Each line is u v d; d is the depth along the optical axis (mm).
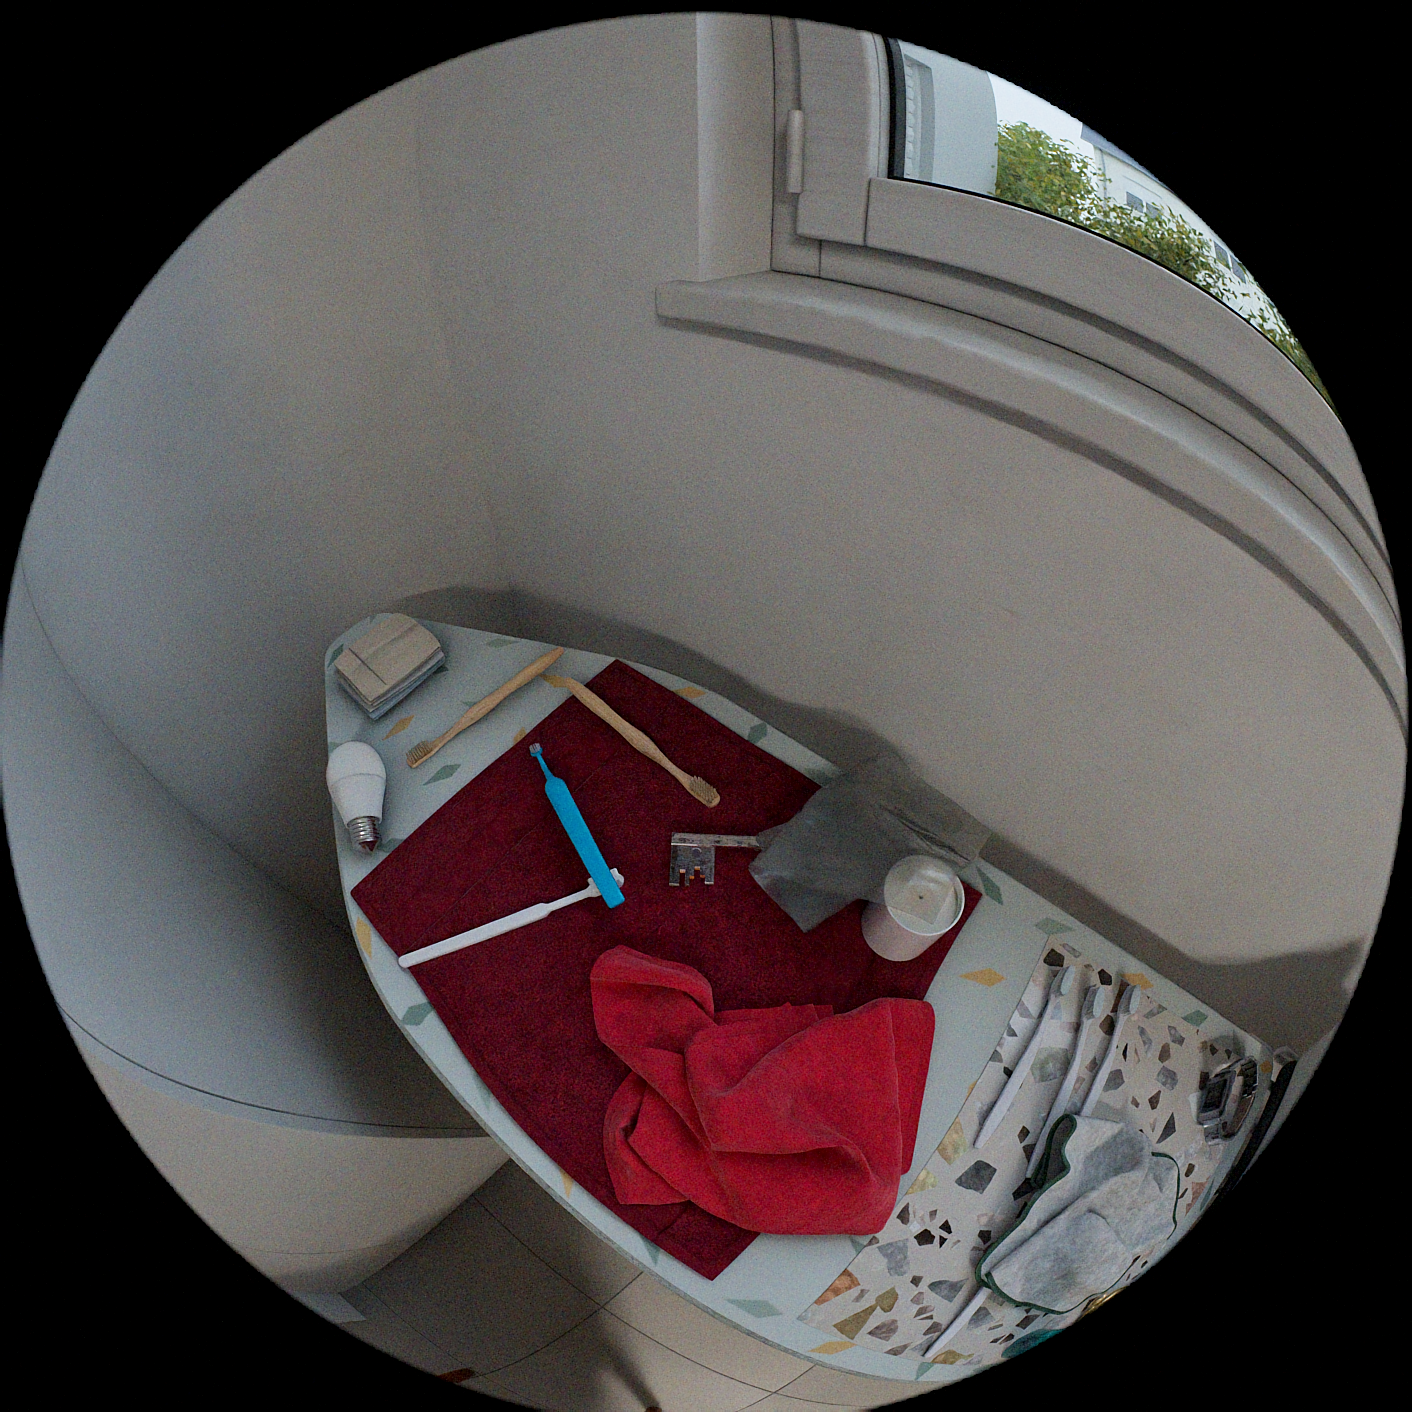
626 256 389
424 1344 558
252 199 260
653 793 462
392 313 541
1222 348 204
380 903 398
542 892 409
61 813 253
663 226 349
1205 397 252
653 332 432
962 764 525
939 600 431
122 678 468
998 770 497
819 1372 589
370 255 464
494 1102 316
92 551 364
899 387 338
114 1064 144
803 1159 274
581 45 209
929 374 297
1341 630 195
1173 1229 176
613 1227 268
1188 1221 180
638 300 416
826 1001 358
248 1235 271
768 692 666
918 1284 230
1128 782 398
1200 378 246
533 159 349
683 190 316
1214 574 261
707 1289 240
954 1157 287
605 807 454
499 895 406
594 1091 322
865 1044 321
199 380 389
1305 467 209
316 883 904
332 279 449
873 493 409
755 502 494
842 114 250
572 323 478
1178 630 301
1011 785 496
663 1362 630
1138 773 386
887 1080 308
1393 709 157
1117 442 245
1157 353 260
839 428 390
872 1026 326
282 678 688
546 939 386
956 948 380
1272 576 227
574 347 499
